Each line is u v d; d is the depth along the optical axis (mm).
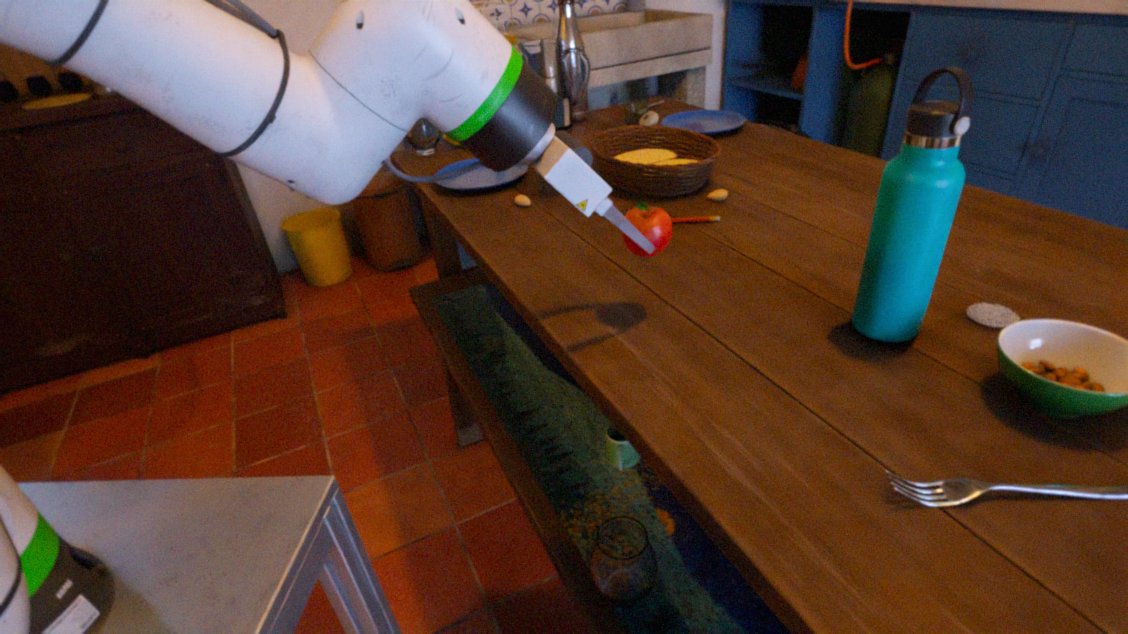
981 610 419
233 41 441
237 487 601
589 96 3018
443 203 1181
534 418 1094
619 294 827
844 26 2708
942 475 520
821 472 534
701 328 744
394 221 2580
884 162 1167
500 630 1236
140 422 1917
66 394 2083
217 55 431
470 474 1608
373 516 1515
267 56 461
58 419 1966
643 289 833
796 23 3278
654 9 2840
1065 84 1879
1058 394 527
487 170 1311
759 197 1073
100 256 2022
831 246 893
